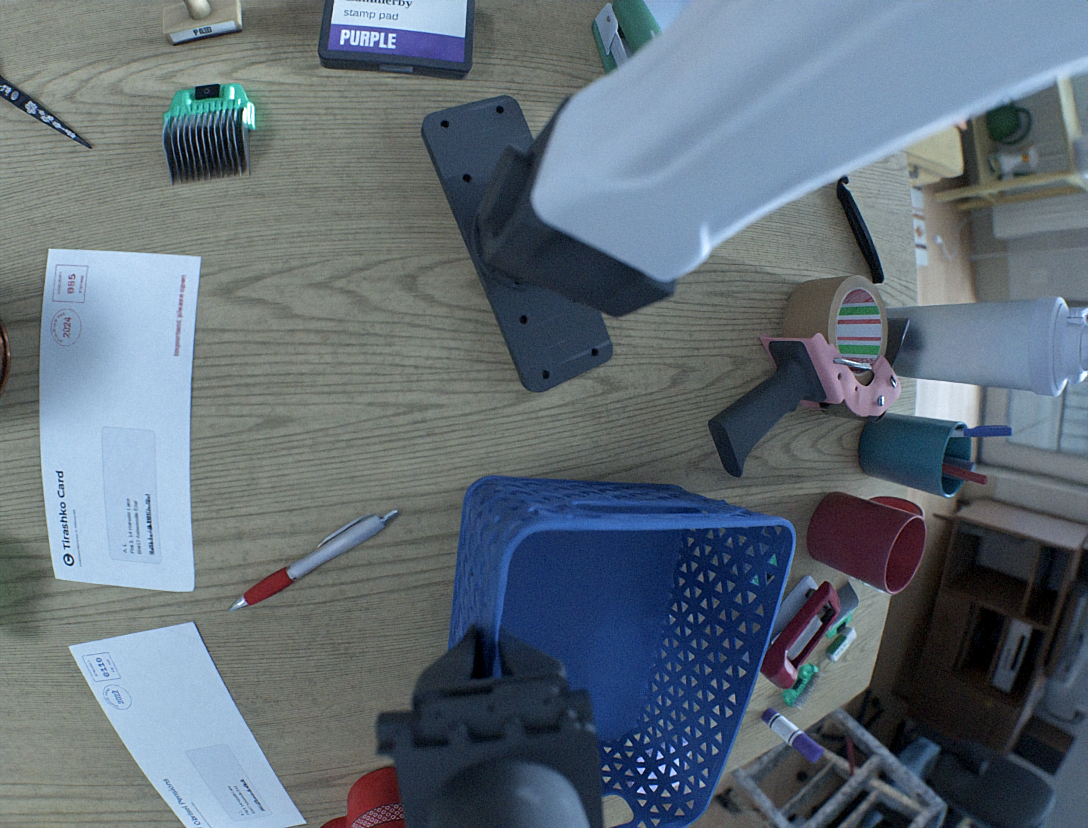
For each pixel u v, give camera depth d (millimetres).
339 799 313
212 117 224
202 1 192
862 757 2085
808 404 415
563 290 200
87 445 230
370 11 239
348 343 281
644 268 168
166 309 239
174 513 254
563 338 317
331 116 257
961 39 50
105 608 242
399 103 269
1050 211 1345
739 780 1207
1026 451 1748
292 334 269
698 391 372
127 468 241
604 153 122
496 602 211
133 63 206
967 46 51
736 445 337
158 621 256
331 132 259
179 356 246
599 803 145
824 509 434
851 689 542
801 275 399
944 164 981
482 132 280
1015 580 1662
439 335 299
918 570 1907
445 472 312
